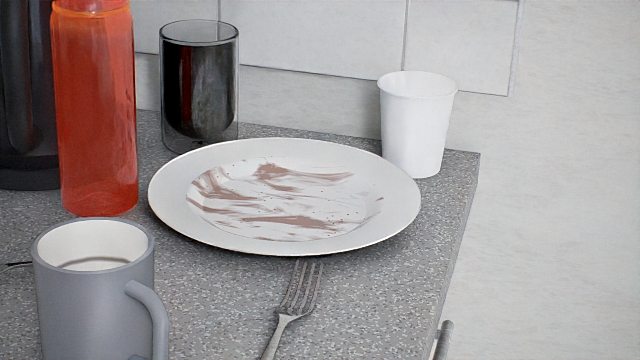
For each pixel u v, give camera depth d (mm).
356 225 981
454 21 1122
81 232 774
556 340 1249
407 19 1133
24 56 931
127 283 718
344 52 1163
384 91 1063
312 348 807
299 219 988
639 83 1110
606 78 1116
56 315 723
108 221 774
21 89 939
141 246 767
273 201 1020
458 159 1141
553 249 1205
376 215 979
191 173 1041
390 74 1107
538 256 1213
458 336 1278
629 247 1183
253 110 1226
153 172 1080
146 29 1208
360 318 848
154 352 714
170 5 1190
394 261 934
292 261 927
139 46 1218
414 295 883
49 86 1008
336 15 1149
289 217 991
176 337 813
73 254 778
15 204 1004
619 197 1164
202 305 856
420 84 1120
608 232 1182
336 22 1152
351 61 1165
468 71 1139
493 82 1137
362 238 930
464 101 1162
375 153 1147
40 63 999
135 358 739
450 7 1117
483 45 1124
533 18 1110
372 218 974
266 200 1021
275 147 1103
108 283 710
